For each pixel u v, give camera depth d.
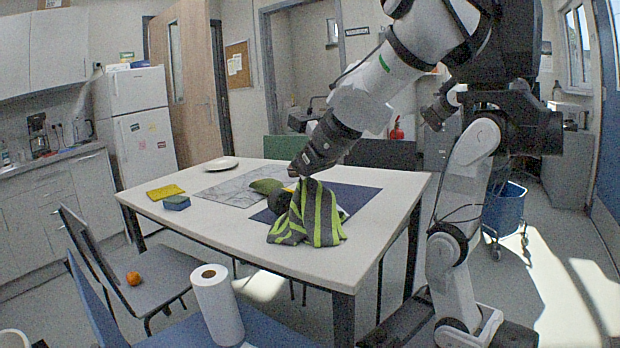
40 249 1.442
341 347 0.627
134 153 2.121
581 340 0.710
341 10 2.577
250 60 3.338
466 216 0.723
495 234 1.543
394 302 1.387
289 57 4.748
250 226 0.801
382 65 0.383
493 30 0.496
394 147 1.389
